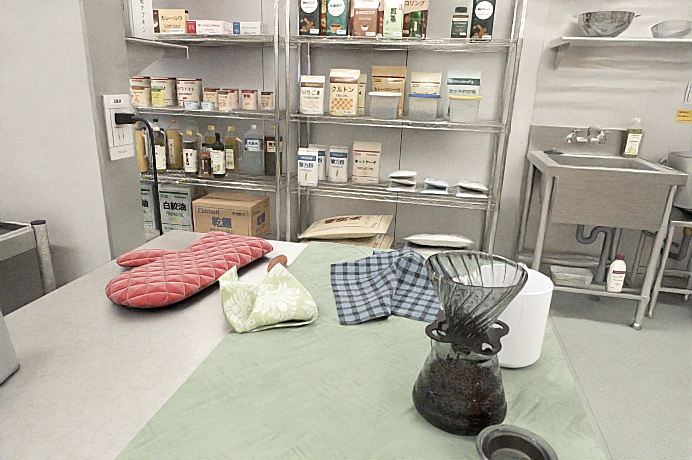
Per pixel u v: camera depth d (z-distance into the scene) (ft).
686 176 6.870
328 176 9.986
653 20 8.039
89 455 1.248
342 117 8.561
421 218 9.932
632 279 9.009
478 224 9.710
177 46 3.736
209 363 1.660
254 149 9.675
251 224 9.447
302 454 1.271
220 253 2.467
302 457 1.261
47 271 2.969
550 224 9.399
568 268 9.576
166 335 1.837
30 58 2.756
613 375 6.488
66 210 3.020
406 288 2.315
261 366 1.654
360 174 9.304
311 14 8.038
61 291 2.173
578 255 9.362
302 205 10.428
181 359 1.685
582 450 1.322
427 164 9.574
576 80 8.555
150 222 10.076
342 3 7.898
